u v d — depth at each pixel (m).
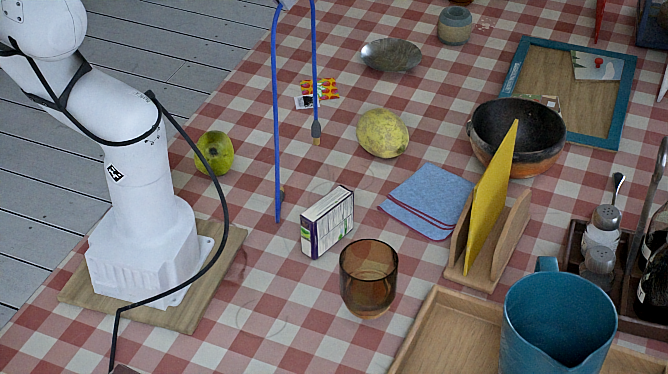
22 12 0.886
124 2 3.274
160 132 1.099
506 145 1.225
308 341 1.175
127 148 1.080
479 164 1.436
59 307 1.220
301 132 1.499
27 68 1.070
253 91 1.585
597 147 1.460
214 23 3.165
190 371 1.141
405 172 1.423
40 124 2.743
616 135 1.473
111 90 1.087
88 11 3.233
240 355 1.159
